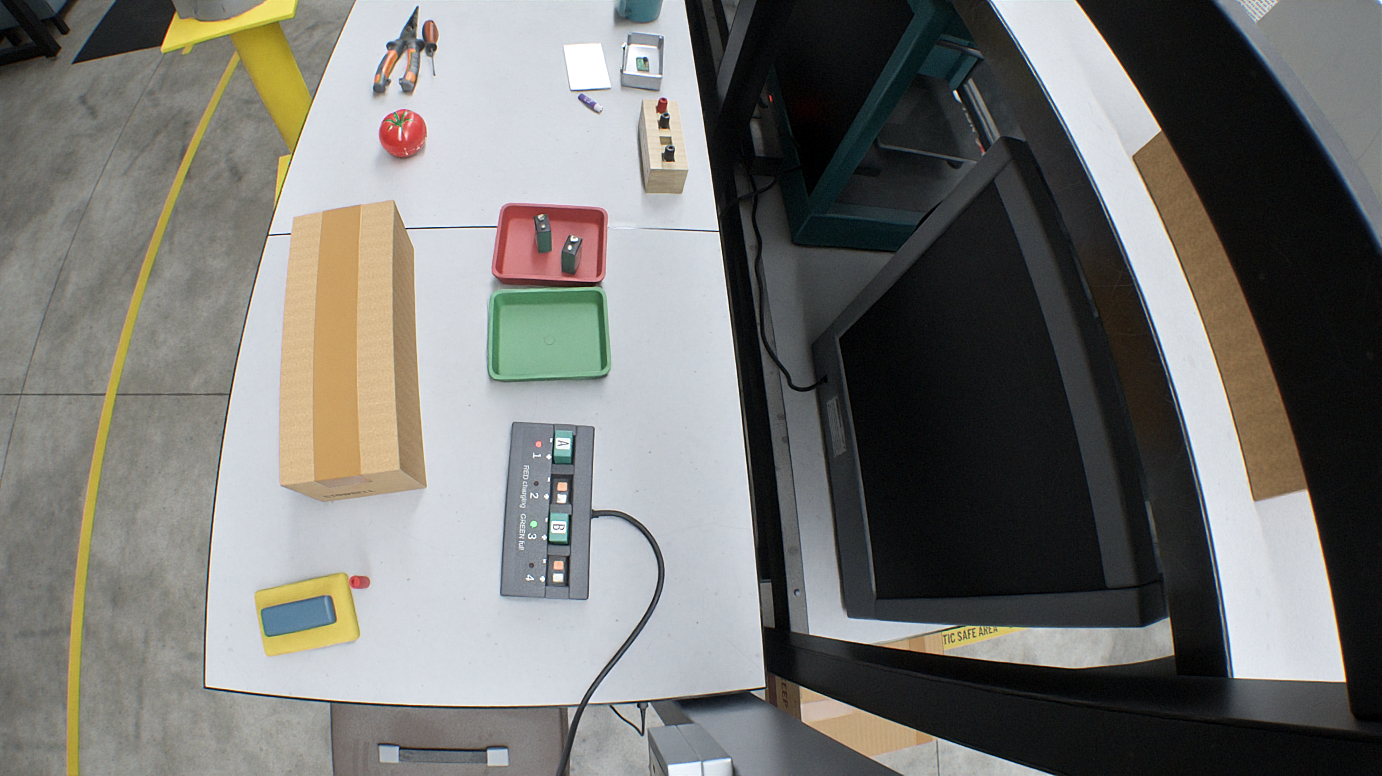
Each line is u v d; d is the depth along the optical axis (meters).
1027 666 0.275
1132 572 0.290
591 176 0.731
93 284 1.455
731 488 0.611
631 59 0.824
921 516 0.552
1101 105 0.276
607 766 1.250
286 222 0.645
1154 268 0.229
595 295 0.647
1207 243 0.218
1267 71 0.118
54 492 1.213
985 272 0.452
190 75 1.820
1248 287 0.137
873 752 1.108
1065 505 0.360
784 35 0.878
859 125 0.651
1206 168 0.148
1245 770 0.113
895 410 0.608
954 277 0.497
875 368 0.653
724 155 0.877
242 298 1.529
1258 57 0.119
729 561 0.582
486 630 0.523
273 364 0.580
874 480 0.652
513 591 0.504
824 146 0.763
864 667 0.389
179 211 1.598
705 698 0.563
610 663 0.522
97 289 1.452
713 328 0.676
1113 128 0.269
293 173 0.672
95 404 1.329
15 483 1.189
